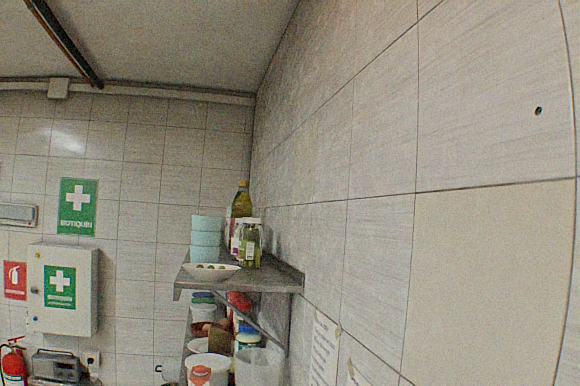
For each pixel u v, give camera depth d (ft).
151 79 6.101
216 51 4.950
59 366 5.451
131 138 6.211
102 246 6.068
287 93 3.832
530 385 0.739
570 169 0.706
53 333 5.407
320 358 2.200
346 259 1.945
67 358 5.591
